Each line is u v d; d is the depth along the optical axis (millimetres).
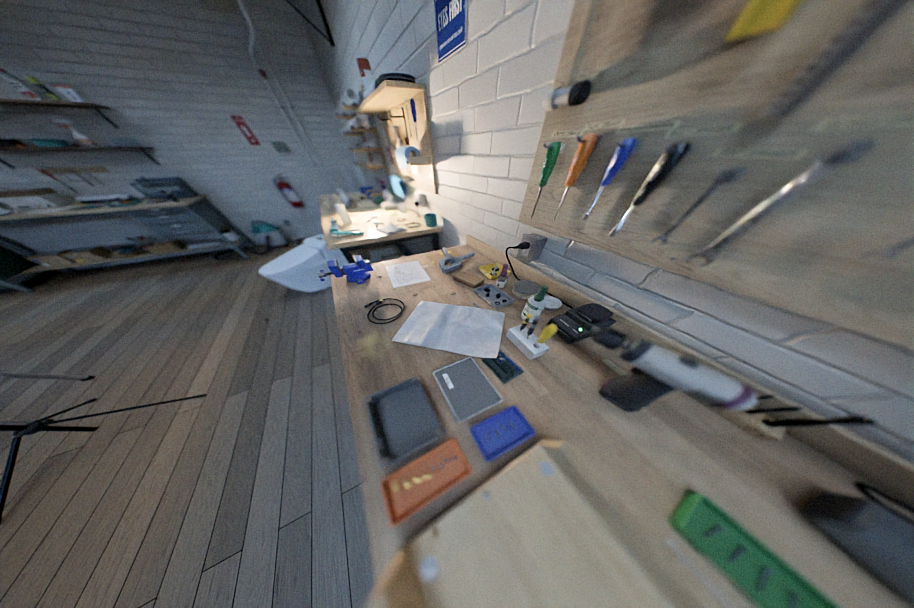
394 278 751
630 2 275
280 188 2619
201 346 1457
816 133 213
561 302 587
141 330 1598
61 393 1179
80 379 1227
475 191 818
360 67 1004
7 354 1418
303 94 2200
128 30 1593
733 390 230
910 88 173
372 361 454
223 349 1432
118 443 971
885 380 260
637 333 468
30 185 1909
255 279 2229
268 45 1896
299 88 2159
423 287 700
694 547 233
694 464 300
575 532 231
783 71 213
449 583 205
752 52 222
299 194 2845
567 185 431
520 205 649
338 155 2710
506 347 482
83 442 976
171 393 1172
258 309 1797
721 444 320
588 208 445
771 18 194
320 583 648
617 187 382
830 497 253
